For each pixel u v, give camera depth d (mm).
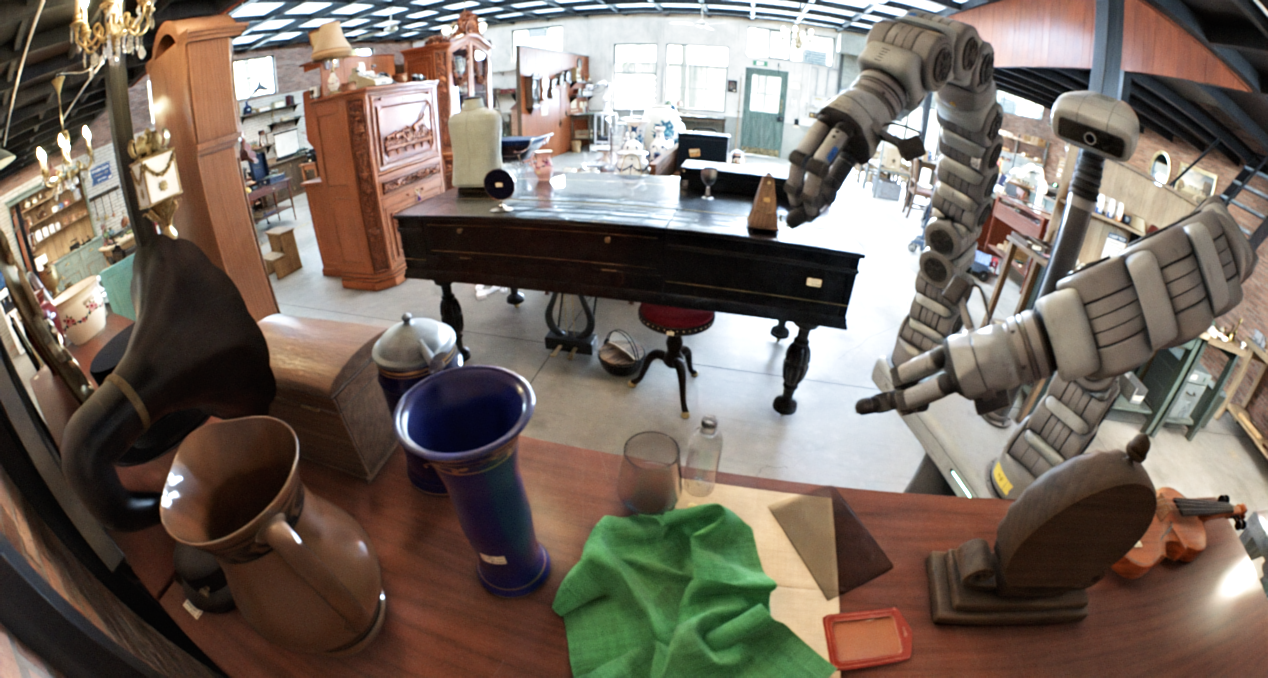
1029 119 5929
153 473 482
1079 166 535
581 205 1900
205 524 260
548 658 385
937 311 876
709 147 3380
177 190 952
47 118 1149
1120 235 1754
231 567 242
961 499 550
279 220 5603
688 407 2216
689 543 511
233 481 308
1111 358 216
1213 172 1969
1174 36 969
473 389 384
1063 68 2389
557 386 2329
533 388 2308
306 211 5929
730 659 369
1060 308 244
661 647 381
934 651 364
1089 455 299
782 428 2091
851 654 376
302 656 330
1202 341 1398
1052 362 261
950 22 354
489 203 1955
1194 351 1439
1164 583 323
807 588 453
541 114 7823
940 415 860
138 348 286
